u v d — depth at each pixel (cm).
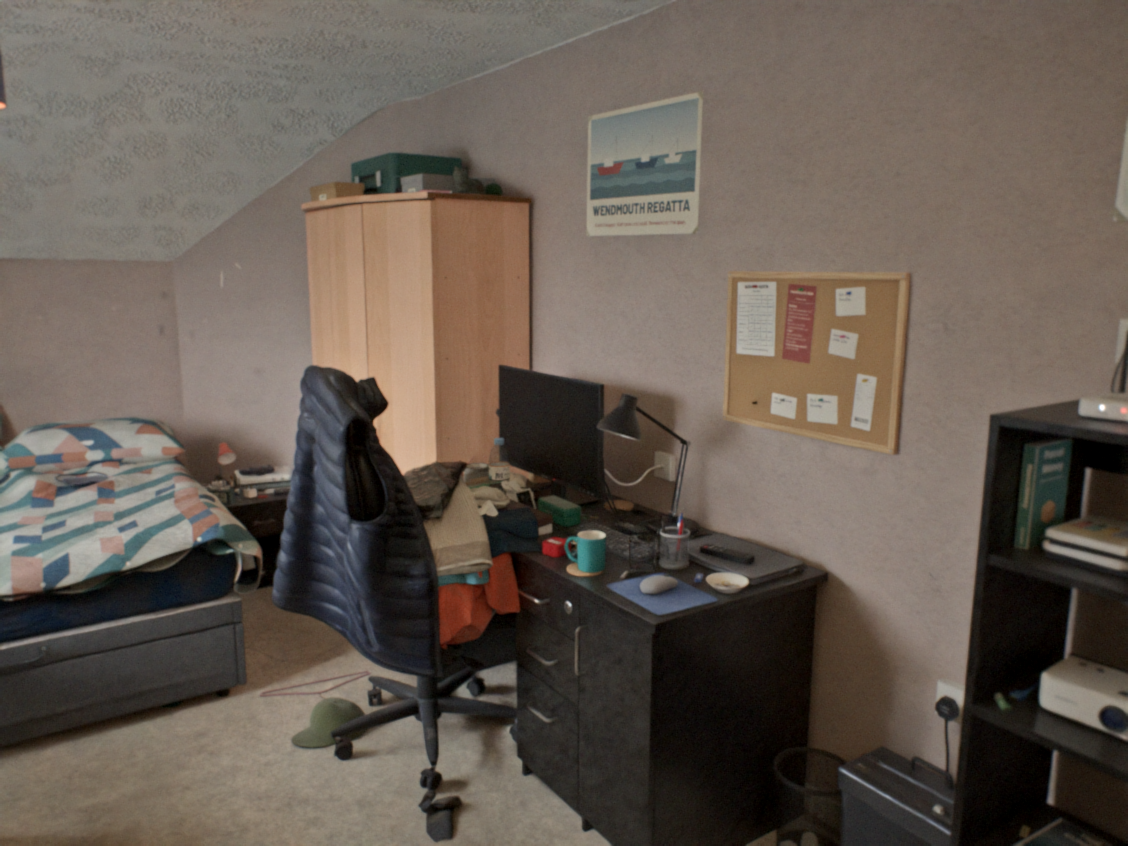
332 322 372.5
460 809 248.0
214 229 447.4
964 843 168.9
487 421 343.8
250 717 298.0
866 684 228.3
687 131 264.4
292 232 439.7
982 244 190.5
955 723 207.4
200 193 424.4
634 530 259.9
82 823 240.9
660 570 233.5
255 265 446.6
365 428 243.9
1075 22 170.5
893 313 209.5
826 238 225.3
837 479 229.8
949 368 199.9
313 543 251.9
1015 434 156.6
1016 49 180.4
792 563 233.3
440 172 370.3
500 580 246.4
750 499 257.3
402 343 334.0
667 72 269.6
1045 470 159.3
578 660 223.2
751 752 228.5
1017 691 165.2
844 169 218.6
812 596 233.4
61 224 409.0
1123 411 144.8
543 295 341.3
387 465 240.4
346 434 232.3
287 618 382.1
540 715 241.6
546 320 341.2
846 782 207.3
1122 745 148.5
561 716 239.0
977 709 161.3
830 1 217.3
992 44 184.5
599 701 222.4
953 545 203.4
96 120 369.7
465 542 243.3
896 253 208.5
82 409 441.3
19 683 270.4
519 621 253.8
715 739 219.4
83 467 380.7
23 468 367.1
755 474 254.6
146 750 277.3
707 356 266.8
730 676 219.1
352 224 343.5
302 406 254.4
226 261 449.3
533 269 345.6
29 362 425.1
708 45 253.8
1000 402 190.5
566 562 239.5
